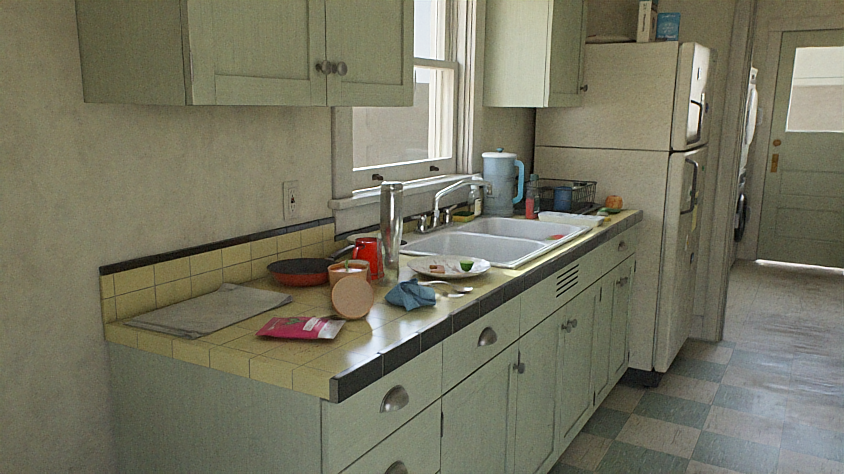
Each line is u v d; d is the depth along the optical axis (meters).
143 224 1.648
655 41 3.529
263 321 1.602
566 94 3.212
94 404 1.590
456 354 1.747
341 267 1.728
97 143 1.524
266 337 1.495
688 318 3.956
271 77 1.521
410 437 1.581
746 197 6.217
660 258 3.413
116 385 1.591
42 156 1.422
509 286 1.948
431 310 1.704
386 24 1.885
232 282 1.902
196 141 1.759
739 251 6.566
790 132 6.224
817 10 5.984
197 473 1.501
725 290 4.251
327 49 1.666
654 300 3.446
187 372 1.465
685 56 3.198
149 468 1.580
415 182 2.779
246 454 1.416
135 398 1.565
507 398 2.114
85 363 1.558
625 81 3.345
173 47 1.331
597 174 3.483
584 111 3.464
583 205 3.470
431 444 1.679
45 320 1.466
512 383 2.118
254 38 1.465
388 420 1.486
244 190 1.923
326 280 1.919
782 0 6.095
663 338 3.455
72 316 1.518
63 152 1.460
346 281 1.633
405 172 2.756
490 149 3.317
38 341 1.458
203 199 1.799
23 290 1.419
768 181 6.370
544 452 2.498
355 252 1.948
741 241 6.560
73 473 1.565
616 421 3.183
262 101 1.494
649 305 3.462
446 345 1.692
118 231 1.592
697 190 3.728
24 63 1.373
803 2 6.023
